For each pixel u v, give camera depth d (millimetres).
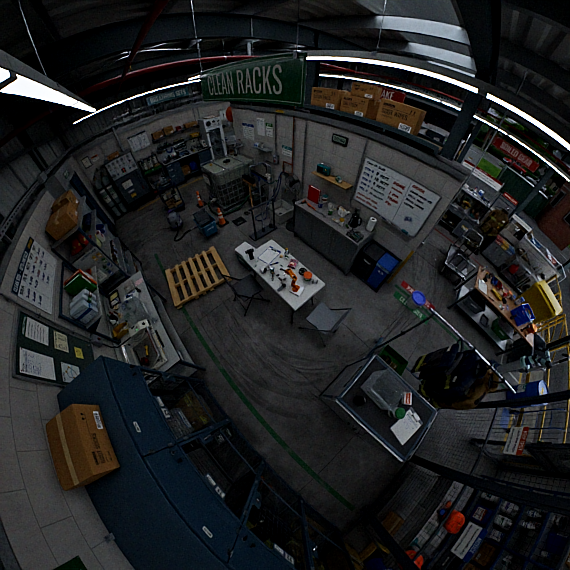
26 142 947
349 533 1350
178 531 427
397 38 1359
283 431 2165
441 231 4628
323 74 3327
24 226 871
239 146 4064
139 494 496
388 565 630
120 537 315
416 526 878
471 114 1031
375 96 1606
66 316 1115
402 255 2874
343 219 2896
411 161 1864
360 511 1529
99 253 1780
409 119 1488
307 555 687
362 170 2471
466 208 3855
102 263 1899
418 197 2087
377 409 1435
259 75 638
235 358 2679
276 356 2728
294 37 1315
